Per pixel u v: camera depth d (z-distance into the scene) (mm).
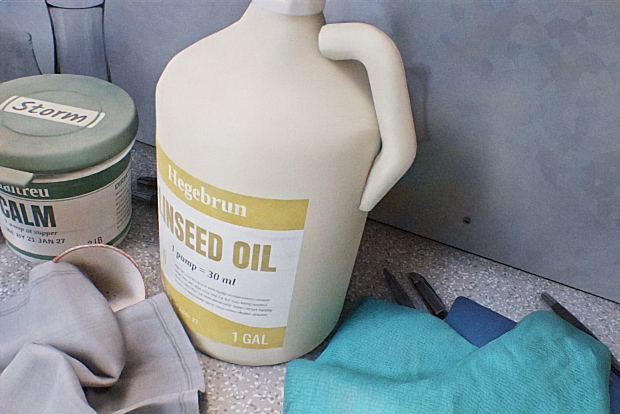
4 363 380
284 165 304
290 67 310
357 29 304
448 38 454
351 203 348
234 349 406
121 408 378
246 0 498
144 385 394
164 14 536
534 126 469
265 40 312
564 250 524
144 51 569
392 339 440
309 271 366
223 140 302
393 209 569
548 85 445
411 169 536
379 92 312
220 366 420
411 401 338
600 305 532
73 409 316
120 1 545
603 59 419
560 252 527
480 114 480
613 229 494
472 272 545
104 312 377
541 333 414
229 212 327
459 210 542
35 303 375
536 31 426
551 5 411
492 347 396
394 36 469
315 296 388
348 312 481
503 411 354
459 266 550
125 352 381
